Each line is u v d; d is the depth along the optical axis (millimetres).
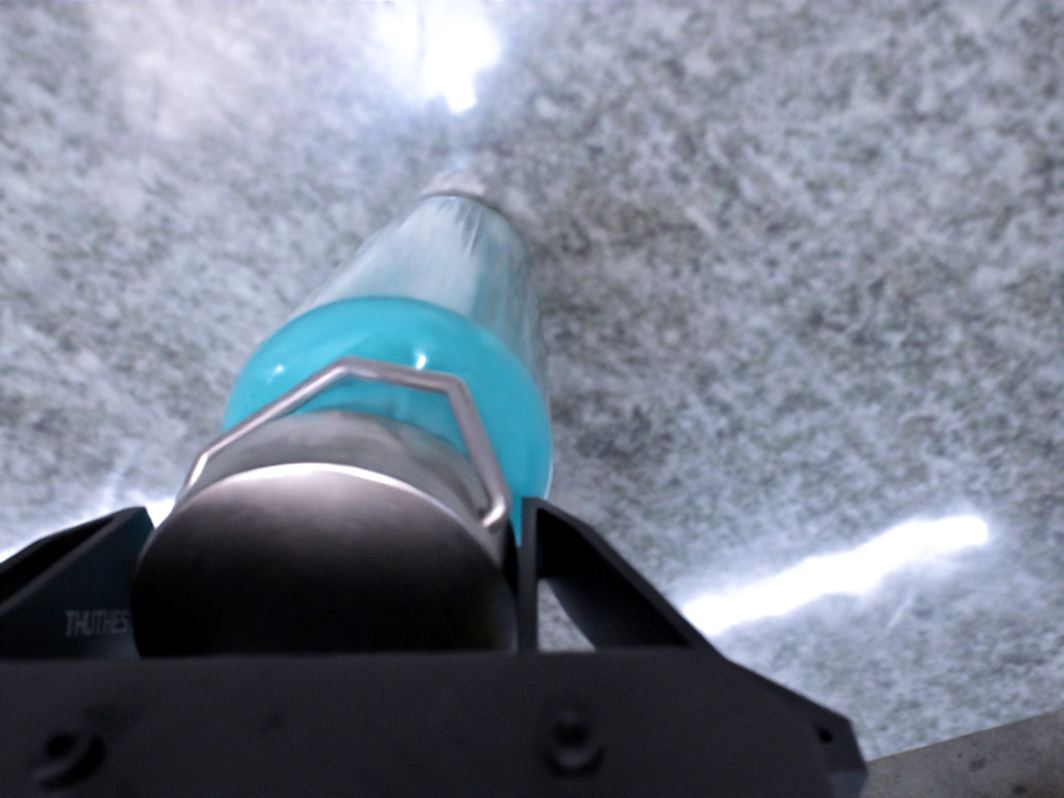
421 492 104
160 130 292
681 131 294
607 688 63
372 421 116
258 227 305
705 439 342
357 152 295
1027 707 400
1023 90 290
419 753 59
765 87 288
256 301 316
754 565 366
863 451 345
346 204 303
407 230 223
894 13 280
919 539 362
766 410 337
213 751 60
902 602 375
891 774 1418
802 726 60
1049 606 377
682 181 301
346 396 135
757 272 314
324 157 296
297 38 281
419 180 299
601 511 355
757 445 343
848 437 342
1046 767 1415
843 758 91
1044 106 292
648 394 334
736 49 284
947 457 346
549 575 137
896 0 278
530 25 280
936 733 406
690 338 324
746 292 317
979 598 375
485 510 112
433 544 107
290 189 300
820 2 278
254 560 107
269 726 61
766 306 320
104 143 293
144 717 62
